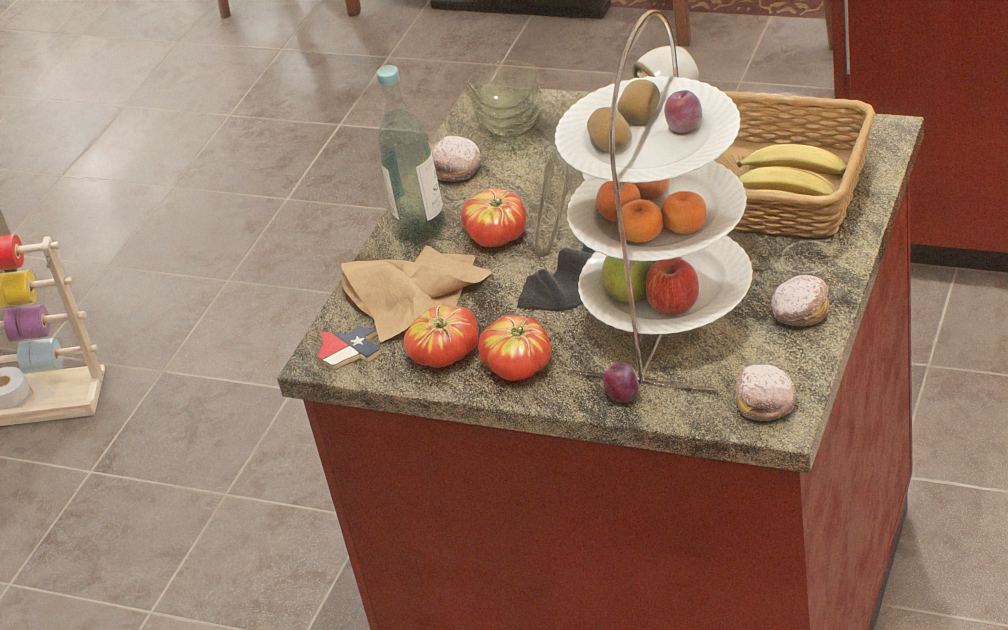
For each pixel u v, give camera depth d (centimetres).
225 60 529.4
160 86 523.7
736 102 301.5
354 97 504.2
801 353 264.0
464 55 512.3
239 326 435.1
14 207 487.6
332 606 363.3
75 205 484.1
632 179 242.9
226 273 451.7
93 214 479.7
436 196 293.8
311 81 513.8
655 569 278.6
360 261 291.5
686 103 248.4
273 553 376.7
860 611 317.4
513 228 289.7
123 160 497.2
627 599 285.6
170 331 437.5
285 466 396.0
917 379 387.7
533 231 295.2
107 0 567.2
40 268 464.8
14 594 378.7
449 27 525.0
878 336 301.2
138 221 474.3
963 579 345.1
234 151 492.6
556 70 499.5
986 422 375.2
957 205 394.8
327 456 288.5
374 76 510.9
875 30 374.0
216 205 474.6
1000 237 396.4
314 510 384.5
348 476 289.7
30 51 550.1
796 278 269.4
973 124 380.4
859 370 288.9
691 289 260.3
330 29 534.0
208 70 526.5
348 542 301.2
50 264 403.4
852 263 277.5
